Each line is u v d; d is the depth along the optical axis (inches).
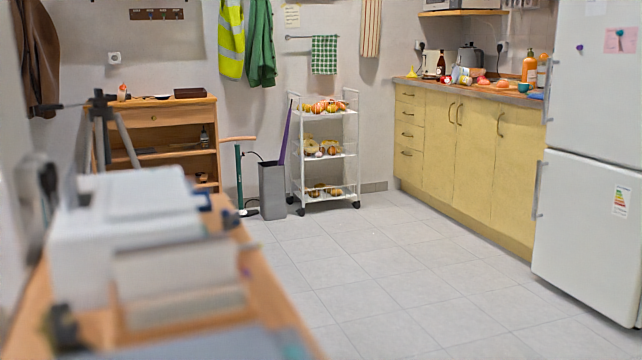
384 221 137.27
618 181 81.70
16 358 28.55
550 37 124.84
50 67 120.70
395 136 158.38
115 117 76.93
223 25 130.11
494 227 117.54
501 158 112.67
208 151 129.34
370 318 91.09
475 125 120.14
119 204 36.67
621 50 78.57
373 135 157.04
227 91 138.84
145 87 131.56
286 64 142.36
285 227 134.13
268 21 132.48
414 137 147.49
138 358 24.33
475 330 86.85
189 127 137.56
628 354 79.45
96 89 73.97
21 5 112.19
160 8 127.74
